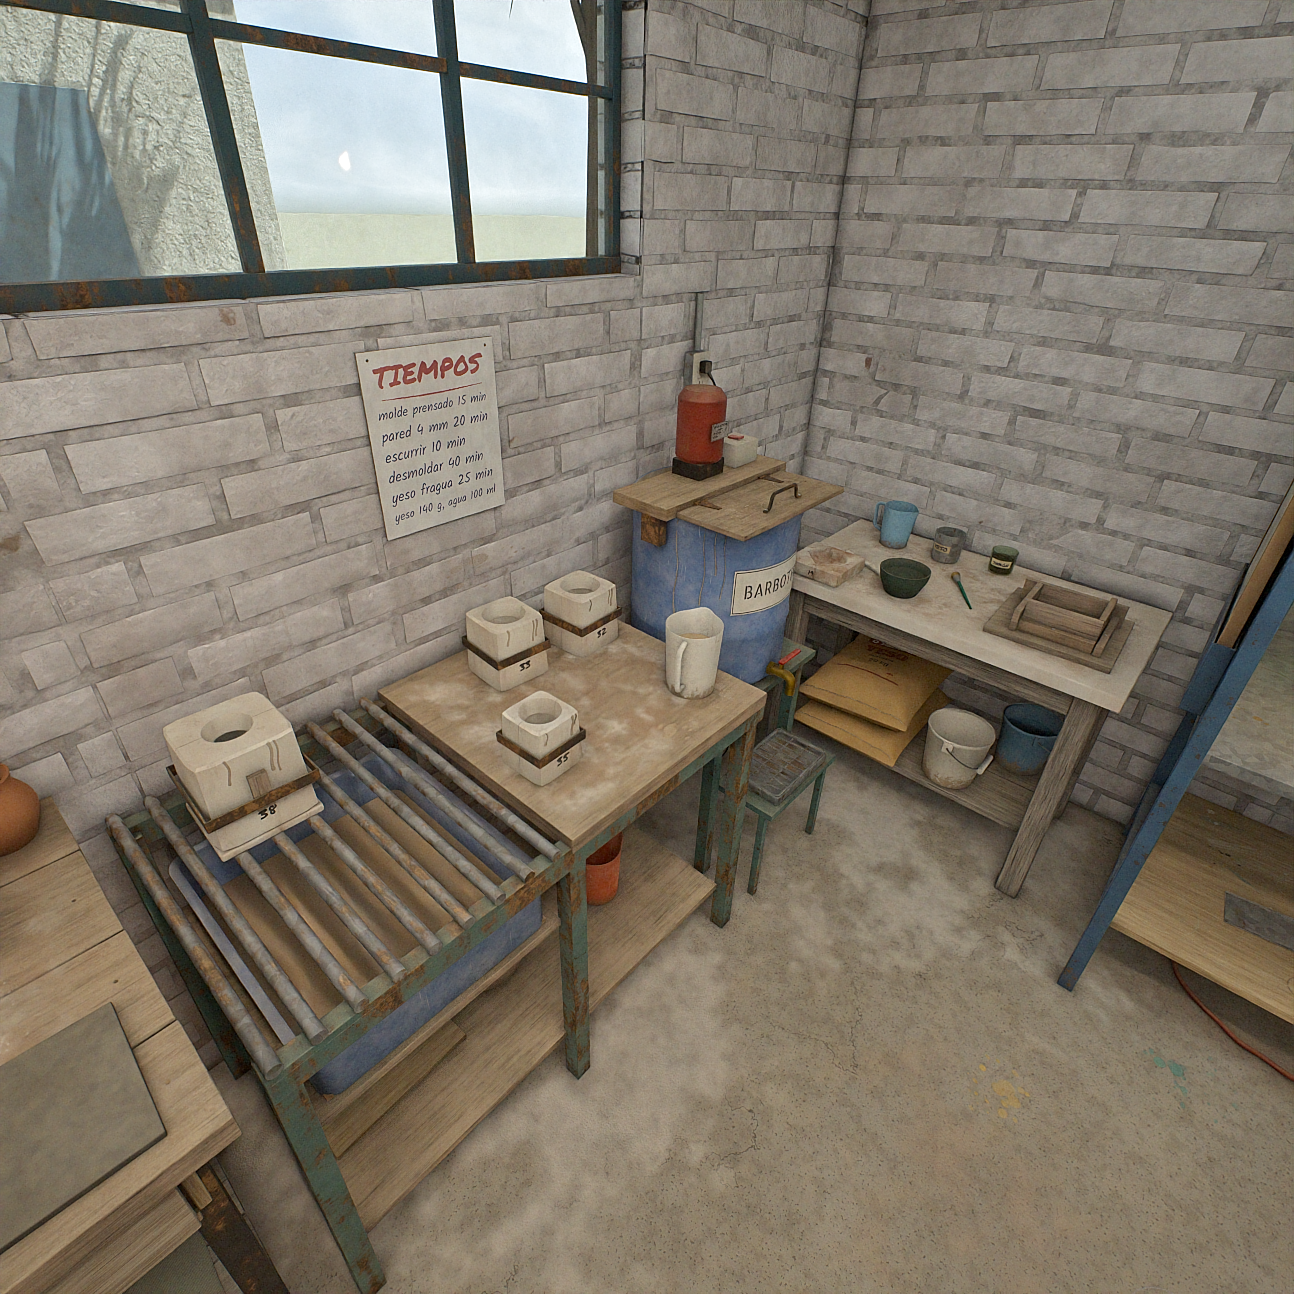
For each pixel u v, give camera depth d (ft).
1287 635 6.002
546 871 3.899
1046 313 6.411
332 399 4.182
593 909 5.983
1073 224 6.052
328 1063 3.395
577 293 5.201
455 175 4.491
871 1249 4.508
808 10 5.898
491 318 4.764
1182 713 6.891
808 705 7.842
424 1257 4.413
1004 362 6.781
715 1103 5.212
